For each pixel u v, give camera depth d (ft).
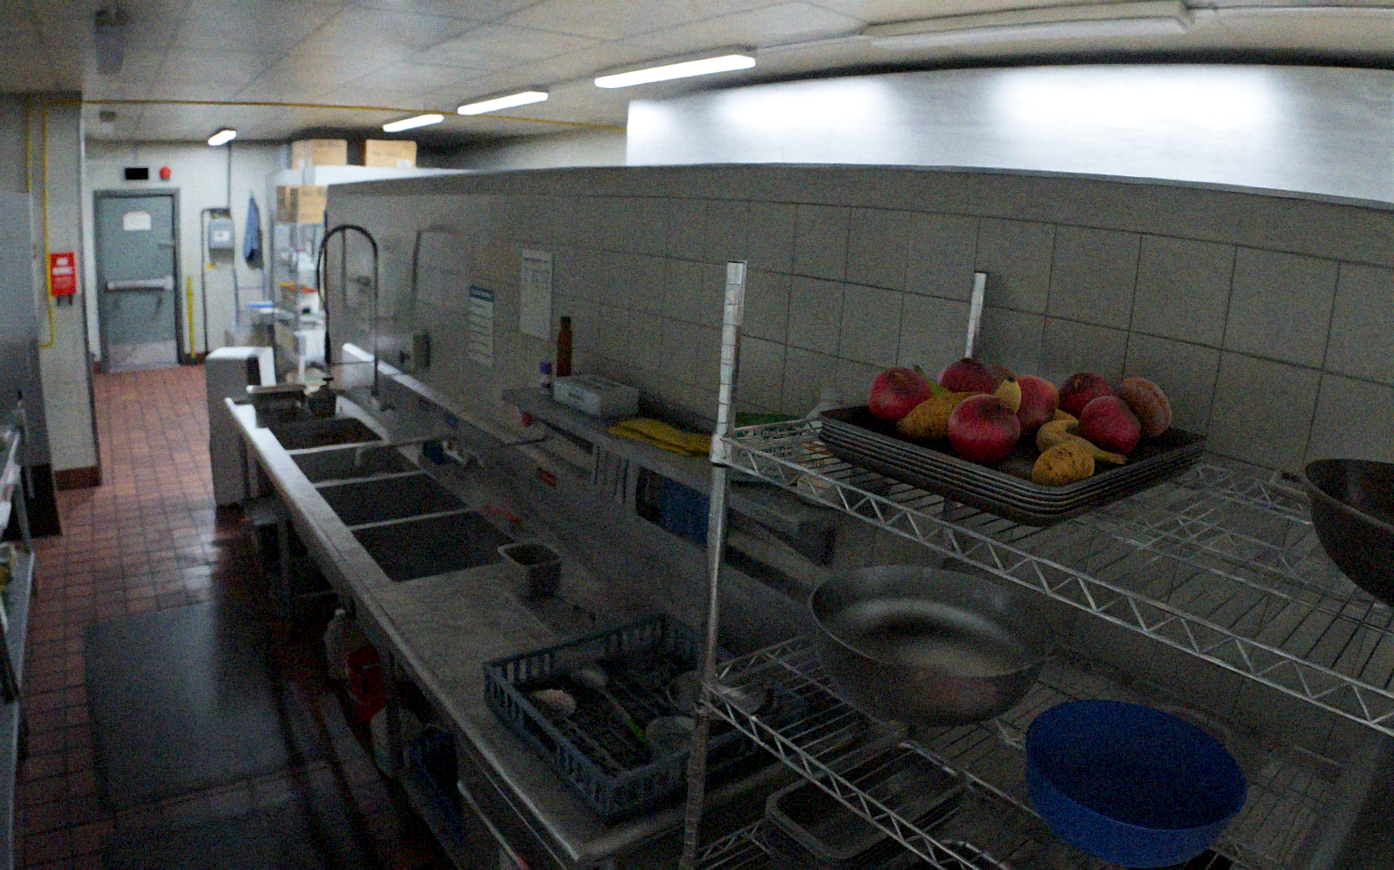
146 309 30.010
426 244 11.390
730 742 5.681
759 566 6.409
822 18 9.816
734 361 3.543
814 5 9.139
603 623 7.232
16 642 9.385
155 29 10.196
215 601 12.873
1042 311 4.383
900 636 4.243
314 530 8.584
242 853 7.595
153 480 18.154
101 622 11.677
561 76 15.676
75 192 15.696
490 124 25.535
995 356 4.662
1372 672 3.110
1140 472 2.975
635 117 17.003
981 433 2.872
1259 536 3.537
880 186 5.167
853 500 5.371
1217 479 3.617
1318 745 3.318
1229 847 3.686
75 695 9.749
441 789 7.323
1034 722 3.063
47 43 10.222
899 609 4.305
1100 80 9.254
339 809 8.505
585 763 4.851
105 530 15.119
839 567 5.839
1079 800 3.046
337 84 16.600
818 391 5.822
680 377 7.061
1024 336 4.494
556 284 8.557
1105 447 3.132
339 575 7.867
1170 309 3.796
